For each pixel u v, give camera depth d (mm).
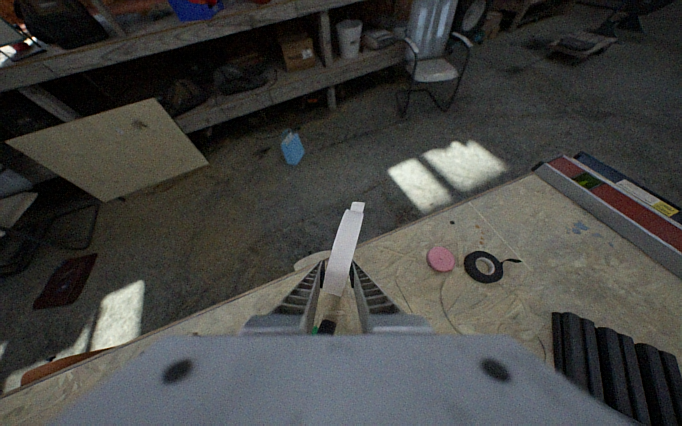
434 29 1830
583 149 1685
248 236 1491
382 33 2035
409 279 345
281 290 352
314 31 2216
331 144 1994
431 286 335
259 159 1959
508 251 357
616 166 1562
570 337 261
